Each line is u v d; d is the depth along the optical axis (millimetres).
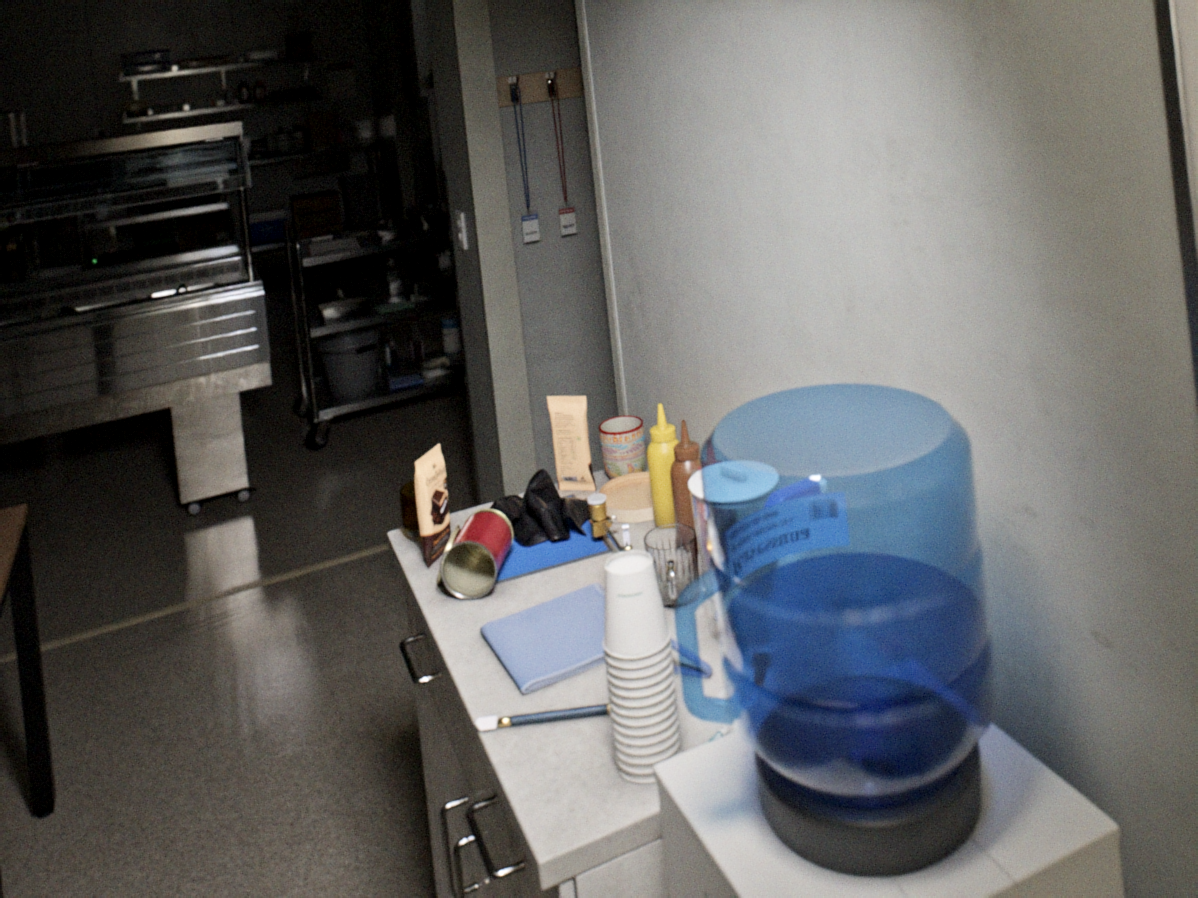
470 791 1606
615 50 2193
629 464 2087
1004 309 1213
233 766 2805
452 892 1615
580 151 3831
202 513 4365
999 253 1212
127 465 4969
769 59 1635
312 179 9607
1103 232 1072
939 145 1290
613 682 1292
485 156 3388
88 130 8925
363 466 4668
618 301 2314
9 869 2526
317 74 9664
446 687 1705
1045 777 1113
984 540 1284
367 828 2535
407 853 2445
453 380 5150
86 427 5550
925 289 1341
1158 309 1020
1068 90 1096
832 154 1502
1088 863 1025
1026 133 1156
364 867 2417
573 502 1931
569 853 1193
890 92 1368
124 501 4567
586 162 3838
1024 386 1196
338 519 4180
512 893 1410
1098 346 1092
